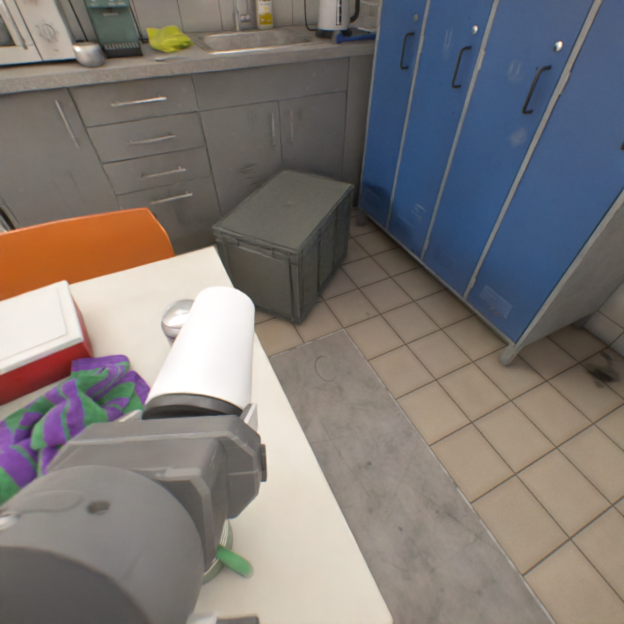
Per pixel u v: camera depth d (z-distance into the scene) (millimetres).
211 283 693
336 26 1610
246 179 1768
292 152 1783
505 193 1180
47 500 115
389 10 1386
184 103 1431
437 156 1400
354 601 356
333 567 375
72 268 797
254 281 1527
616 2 782
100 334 601
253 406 272
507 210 1193
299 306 1491
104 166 1451
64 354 510
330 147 1861
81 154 1389
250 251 1386
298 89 1594
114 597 97
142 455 180
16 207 1408
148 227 798
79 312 608
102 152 1416
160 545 121
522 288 1237
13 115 1225
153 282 694
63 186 1433
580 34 859
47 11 1171
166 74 1310
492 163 1188
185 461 172
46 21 1184
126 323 618
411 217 1669
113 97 1316
